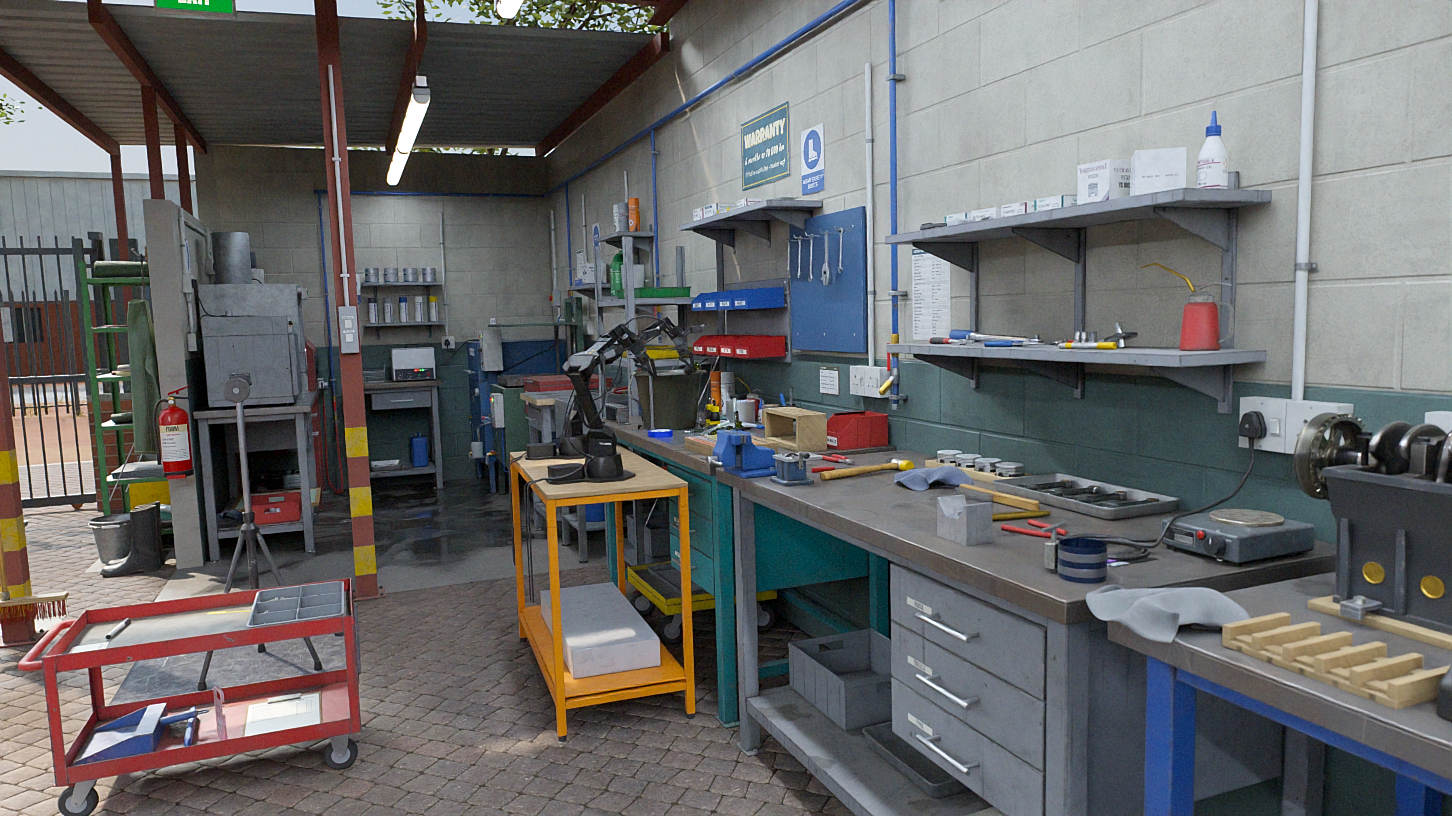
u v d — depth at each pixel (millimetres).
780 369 4089
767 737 3058
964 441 2897
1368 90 1705
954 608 1855
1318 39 1784
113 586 5086
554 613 3012
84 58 4973
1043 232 2332
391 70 5543
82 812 2657
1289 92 1845
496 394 6809
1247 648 1253
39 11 4204
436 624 4289
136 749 2749
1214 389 2001
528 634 3721
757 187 4185
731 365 4606
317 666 3739
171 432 5197
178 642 2671
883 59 3174
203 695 3115
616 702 3363
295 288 6046
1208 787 1797
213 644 2705
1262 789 2005
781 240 3994
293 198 7540
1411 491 1284
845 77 3414
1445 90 1587
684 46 4912
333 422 7752
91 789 2666
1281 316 1892
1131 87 2205
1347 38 1734
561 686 3042
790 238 3846
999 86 2637
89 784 2650
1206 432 2076
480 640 4056
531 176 8227
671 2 4805
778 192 3990
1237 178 1956
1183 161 1925
